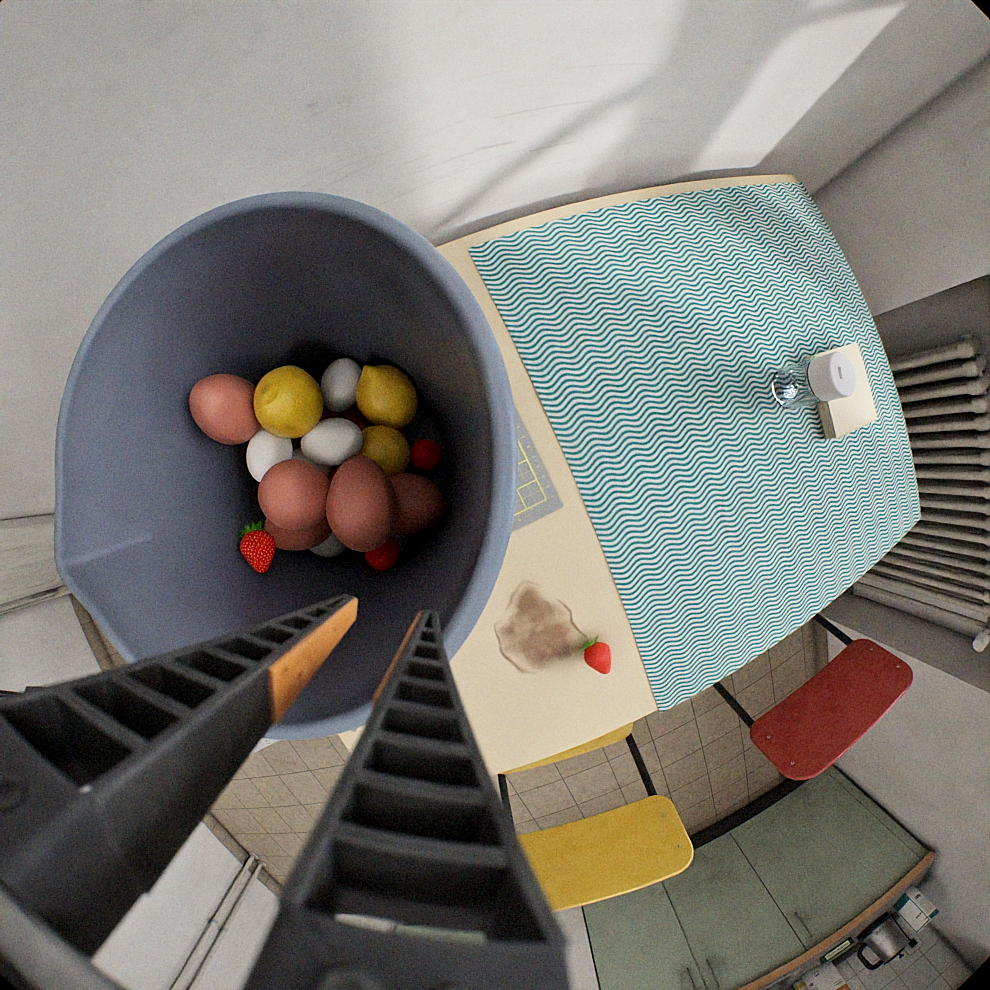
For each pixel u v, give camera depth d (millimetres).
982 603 459
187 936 621
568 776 1239
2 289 131
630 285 417
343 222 154
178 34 75
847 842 708
